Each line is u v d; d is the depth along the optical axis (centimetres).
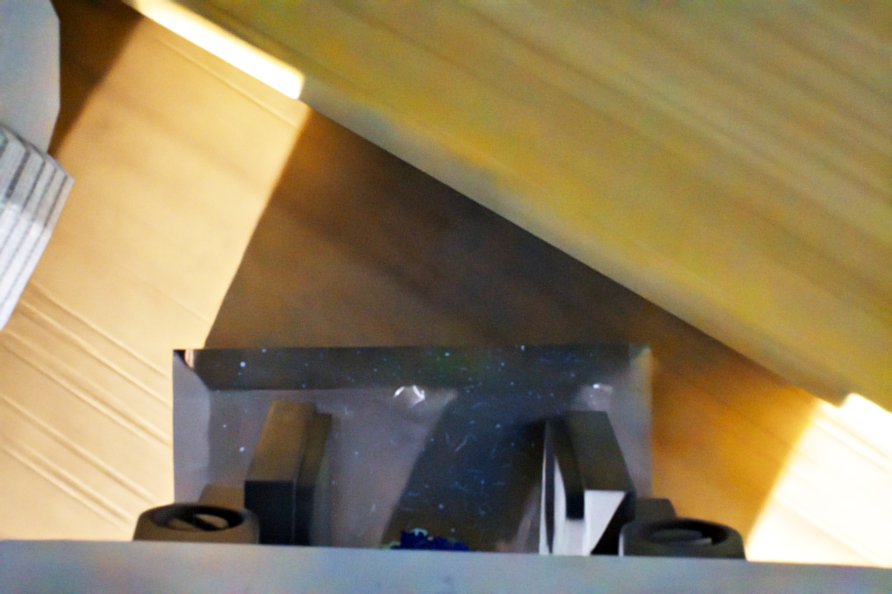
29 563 14.8
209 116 29.3
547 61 28.8
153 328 29.0
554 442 22.1
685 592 14.4
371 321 29.1
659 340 29.2
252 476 19.7
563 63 28.9
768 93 28.9
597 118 28.8
